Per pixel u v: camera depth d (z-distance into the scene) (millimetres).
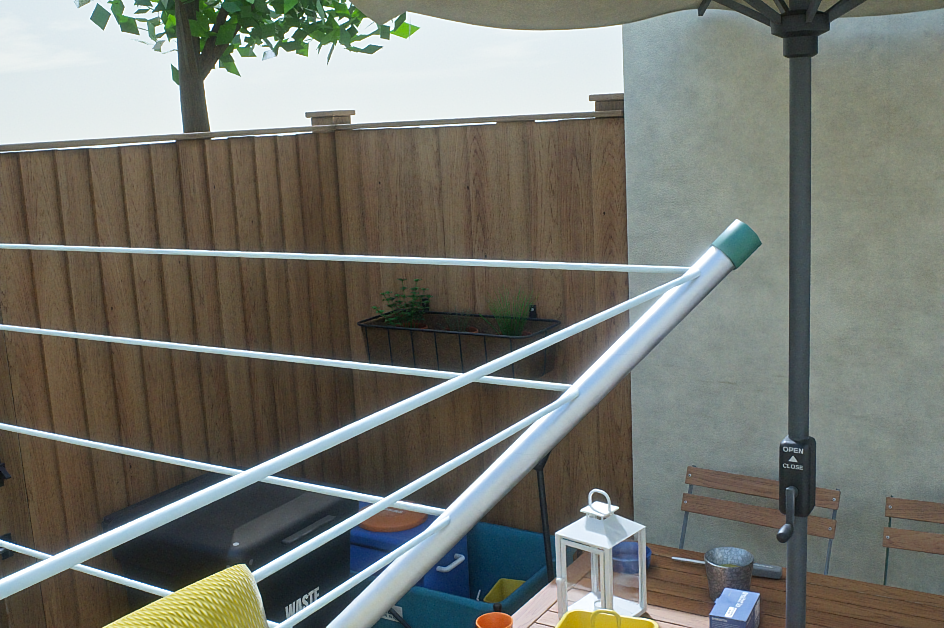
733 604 2102
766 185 2701
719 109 2730
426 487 3510
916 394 2594
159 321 2841
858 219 2593
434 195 3273
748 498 2888
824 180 2620
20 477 2480
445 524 565
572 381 3124
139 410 2797
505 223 3147
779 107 2646
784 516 2665
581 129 2962
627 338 578
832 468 2745
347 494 615
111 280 2688
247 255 771
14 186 2437
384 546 3066
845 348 2669
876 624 2123
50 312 2535
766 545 2885
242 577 348
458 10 2292
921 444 2610
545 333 2994
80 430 2636
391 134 3312
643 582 2216
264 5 11168
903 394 2611
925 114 2464
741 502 2901
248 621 343
